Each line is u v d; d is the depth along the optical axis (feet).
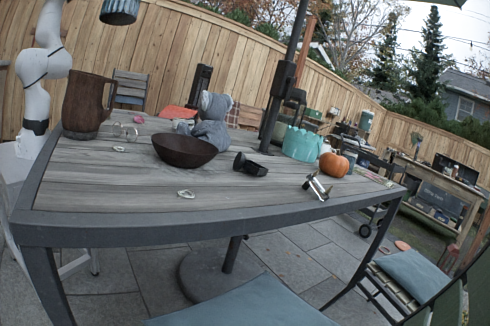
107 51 6.629
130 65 7.294
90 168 1.321
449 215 10.821
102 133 2.067
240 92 10.449
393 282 2.410
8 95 4.689
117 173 1.396
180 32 7.905
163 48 7.799
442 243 7.604
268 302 1.655
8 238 1.984
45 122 1.989
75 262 2.489
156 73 8.026
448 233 9.022
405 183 14.105
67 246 0.783
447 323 0.633
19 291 1.681
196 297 3.144
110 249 3.614
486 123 13.735
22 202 0.721
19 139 1.816
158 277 3.456
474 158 12.895
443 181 8.004
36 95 1.760
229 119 10.223
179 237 1.137
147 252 3.952
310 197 2.005
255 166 2.073
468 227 6.656
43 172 1.036
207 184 1.685
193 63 8.715
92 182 1.175
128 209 1.070
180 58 8.330
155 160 1.827
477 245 4.475
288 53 2.916
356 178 3.354
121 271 3.243
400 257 2.735
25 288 1.820
